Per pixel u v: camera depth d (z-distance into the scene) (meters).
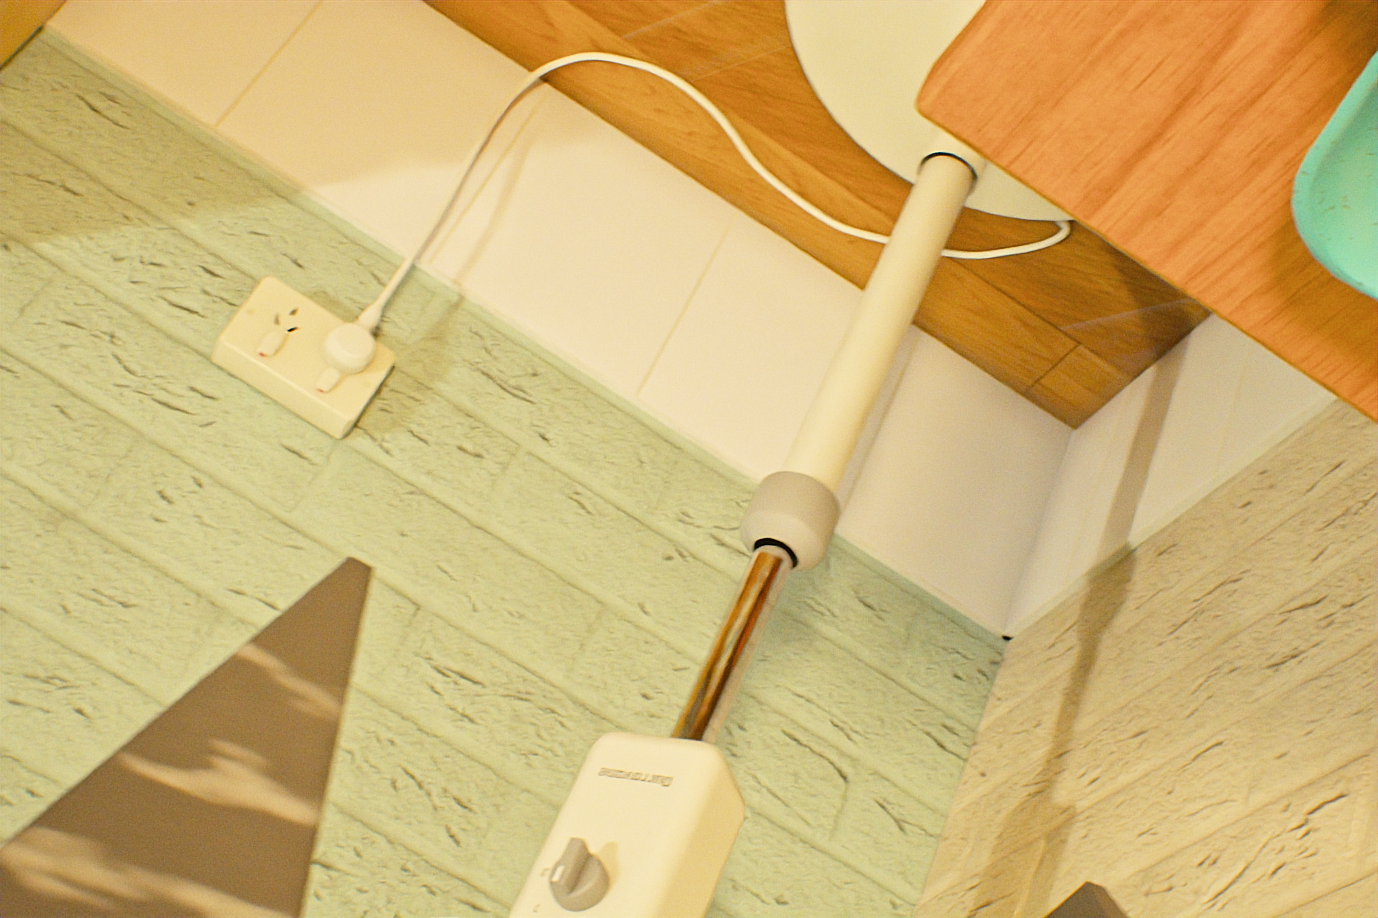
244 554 1.443
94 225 1.520
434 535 1.518
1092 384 1.809
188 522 1.436
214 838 0.084
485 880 1.404
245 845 0.085
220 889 0.082
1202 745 1.262
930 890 1.541
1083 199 0.601
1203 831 1.199
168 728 0.088
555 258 1.688
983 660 1.691
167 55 1.615
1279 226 0.583
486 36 1.769
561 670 1.509
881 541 1.693
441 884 1.387
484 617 1.503
